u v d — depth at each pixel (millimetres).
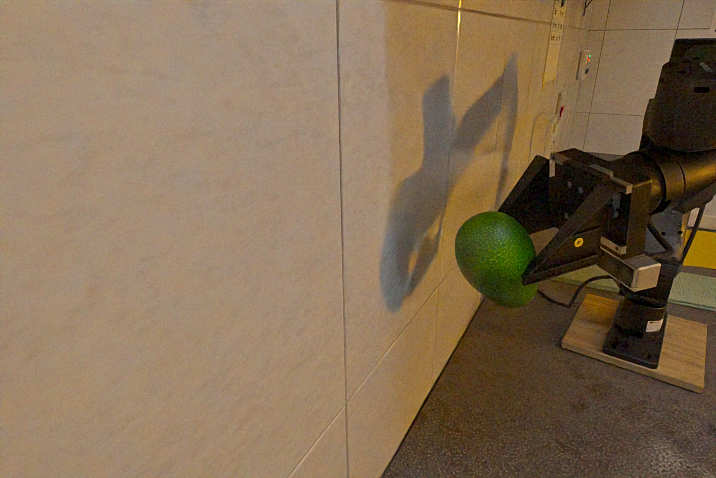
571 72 1632
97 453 197
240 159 241
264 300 282
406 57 399
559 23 1147
